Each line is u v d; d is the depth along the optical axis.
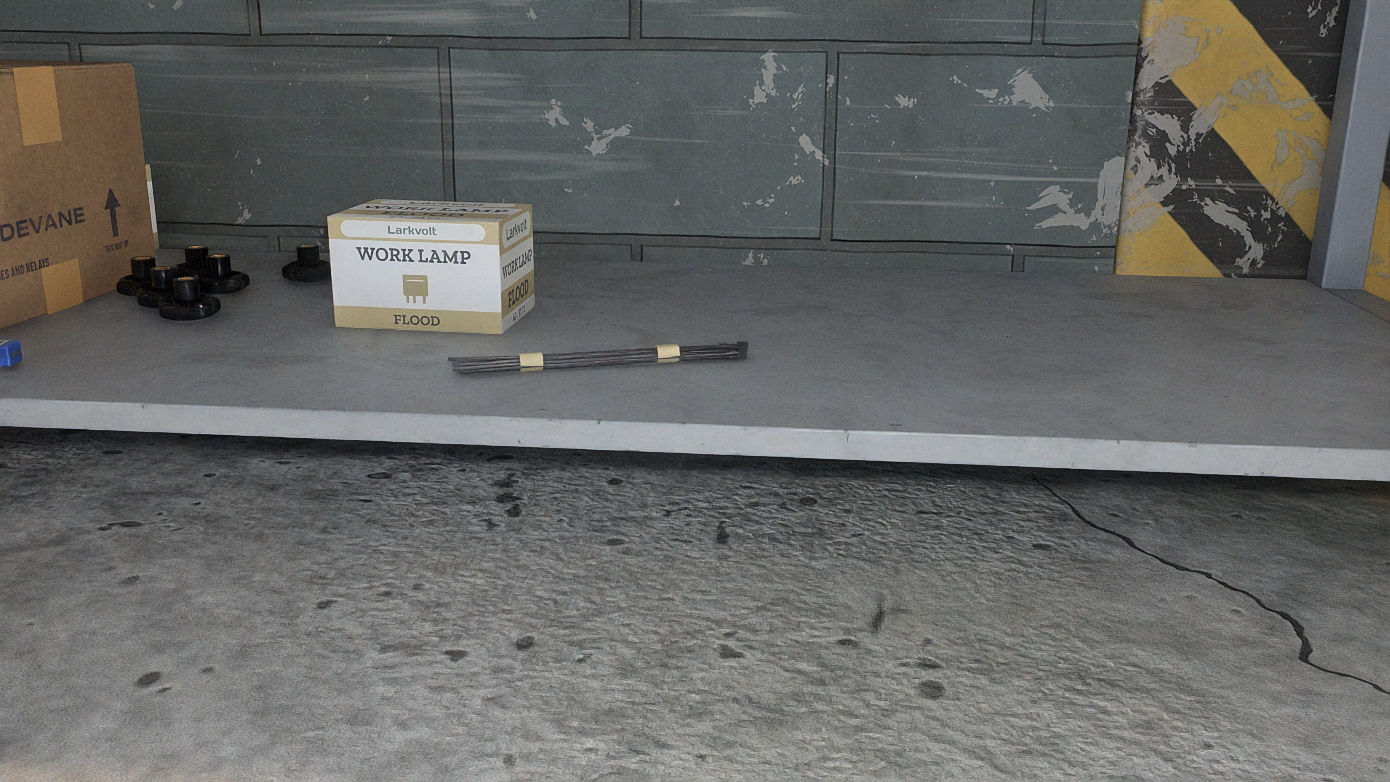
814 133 1.255
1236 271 1.256
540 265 1.248
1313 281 1.202
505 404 0.796
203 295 1.022
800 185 1.271
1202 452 0.737
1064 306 1.091
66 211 1.036
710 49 1.240
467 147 1.290
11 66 0.989
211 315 1.001
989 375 0.874
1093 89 1.219
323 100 1.289
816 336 0.977
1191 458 0.739
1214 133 1.220
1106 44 1.206
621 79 1.256
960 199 1.260
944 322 1.028
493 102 1.274
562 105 1.269
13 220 0.974
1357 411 0.801
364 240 0.966
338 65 1.278
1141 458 0.742
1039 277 1.216
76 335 0.955
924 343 0.959
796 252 1.291
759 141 1.262
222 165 1.319
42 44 1.299
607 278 1.189
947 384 0.851
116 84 1.094
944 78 1.228
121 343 0.933
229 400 0.798
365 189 1.312
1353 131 1.141
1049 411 0.794
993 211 1.261
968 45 1.218
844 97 1.242
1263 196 1.233
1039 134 1.235
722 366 0.889
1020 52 1.215
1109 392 0.836
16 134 0.972
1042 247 1.267
